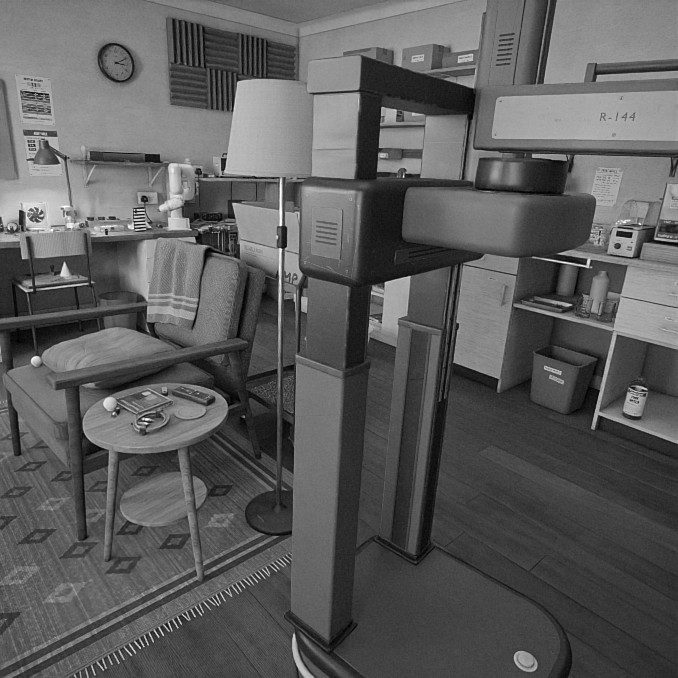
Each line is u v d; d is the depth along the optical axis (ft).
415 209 2.751
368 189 2.552
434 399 3.998
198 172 13.314
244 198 15.473
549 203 2.468
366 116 2.606
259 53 14.425
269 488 6.845
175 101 13.219
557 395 9.345
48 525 5.987
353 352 3.027
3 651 4.469
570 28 9.702
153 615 4.885
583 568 5.735
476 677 3.498
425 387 4.016
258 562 5.584
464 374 10.827
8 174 11.332
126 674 4.339
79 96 11.896
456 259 3.419
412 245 2.958
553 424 8.971
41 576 5.270
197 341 7.155
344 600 3.666
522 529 6.312
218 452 7.622
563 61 9.900
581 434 8.672
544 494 7.016
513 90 2.555
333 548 3.386
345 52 13.103
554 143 2.500
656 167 9.077
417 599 4.105
